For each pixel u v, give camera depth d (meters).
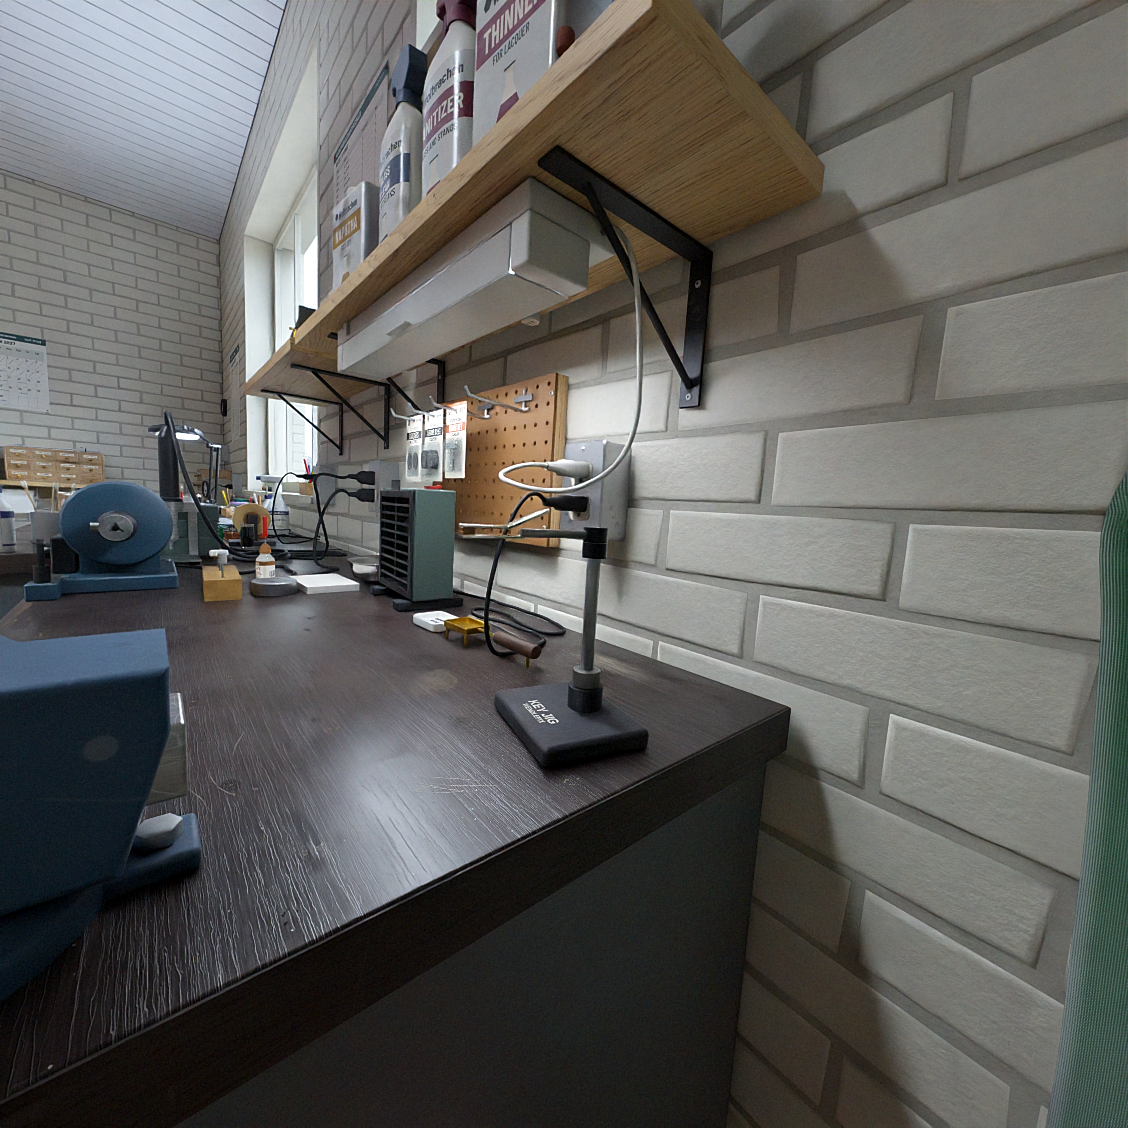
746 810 0.422
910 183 0.352
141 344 3.288
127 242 3.183
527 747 0.322
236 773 0.274
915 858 0.363
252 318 2.718
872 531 0.378
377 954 0.191
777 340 0.433
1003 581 0.320
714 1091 0.451
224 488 3.160
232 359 3.128
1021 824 0.317
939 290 0.342
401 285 0.572
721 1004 0.438
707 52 0.277
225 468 3.582
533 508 0.672
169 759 0.190
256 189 2.339
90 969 0.160
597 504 0.544
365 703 0.376
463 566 0.880
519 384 0.689
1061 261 0.297
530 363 0.708
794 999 0.438
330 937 0.178
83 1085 0.136
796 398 0.420
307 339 0.822
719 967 0.426
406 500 0.806
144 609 0.614
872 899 0.385
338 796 0.259
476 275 0.444
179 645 0.485
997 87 0.315
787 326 0.426
